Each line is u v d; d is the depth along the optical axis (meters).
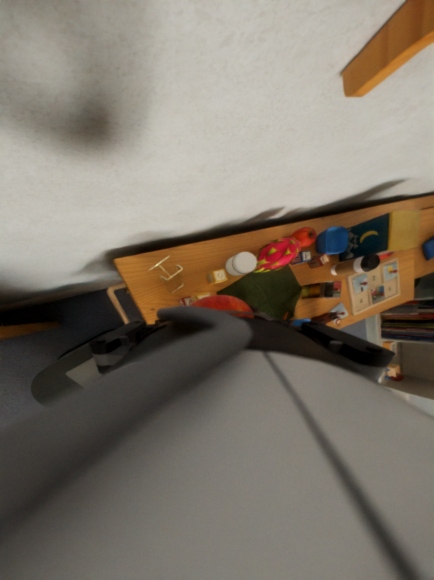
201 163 0.232
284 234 0.562
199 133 0.188
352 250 0.606
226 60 0.133
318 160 0.300
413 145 0.337
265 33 0.124
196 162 0.228
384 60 0.145
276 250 0.478
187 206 0.333
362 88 0.160
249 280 0.557
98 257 0.471
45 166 0.178
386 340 1.498
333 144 0.268
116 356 0.095
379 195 0.619
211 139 0.200
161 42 0.115
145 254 0.454
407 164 0.419
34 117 0.136
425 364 1.584
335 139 0.258
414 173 0.493
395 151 0.341
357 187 0.480
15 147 0.153
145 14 0.102
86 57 0.113
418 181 0.580
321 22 0.127
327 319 0.633
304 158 0.283
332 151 0.285
